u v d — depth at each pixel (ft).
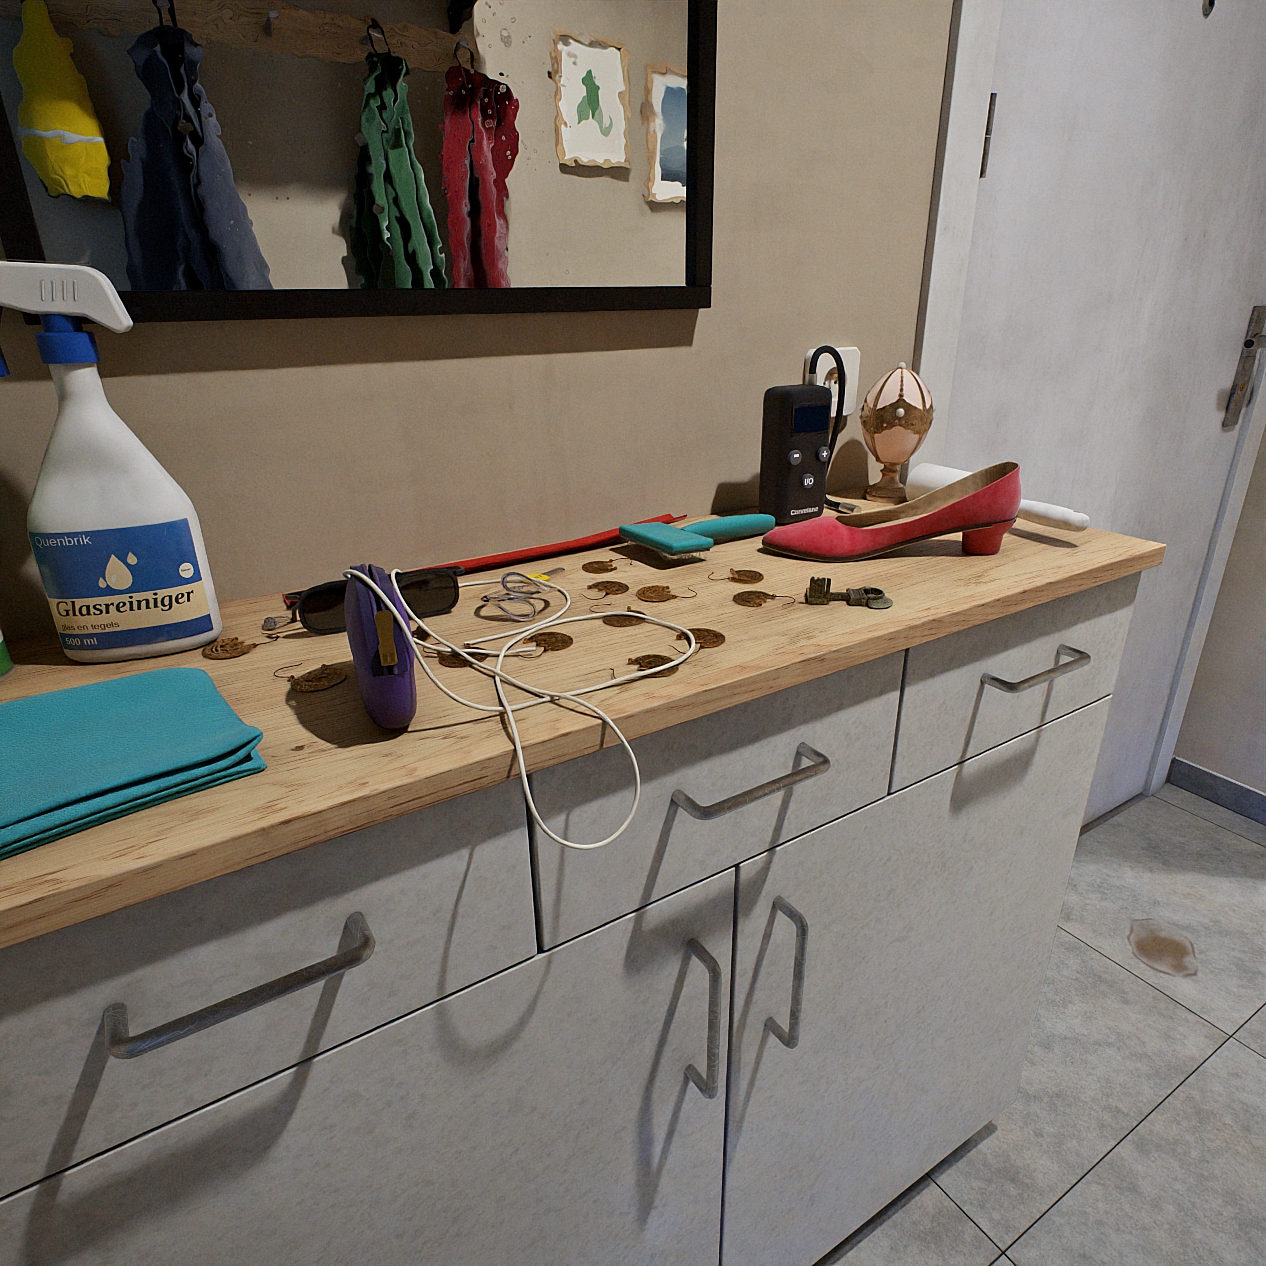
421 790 1.493
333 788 1.451
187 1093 1.478
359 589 1.579
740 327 3.010
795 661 1.935
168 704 1.676
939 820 2.614
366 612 1.550
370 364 2.359
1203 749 6.421
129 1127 1.439
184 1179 1.533
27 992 1.272
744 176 2.817
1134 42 3.650
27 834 1.282
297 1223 1.716
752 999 2.367
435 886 1.628
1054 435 4.291
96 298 1.733
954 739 2.505
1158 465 4.979
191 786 1.431
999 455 4.091
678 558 2.680
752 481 3.281
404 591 2.164
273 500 2.336
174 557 1.929
